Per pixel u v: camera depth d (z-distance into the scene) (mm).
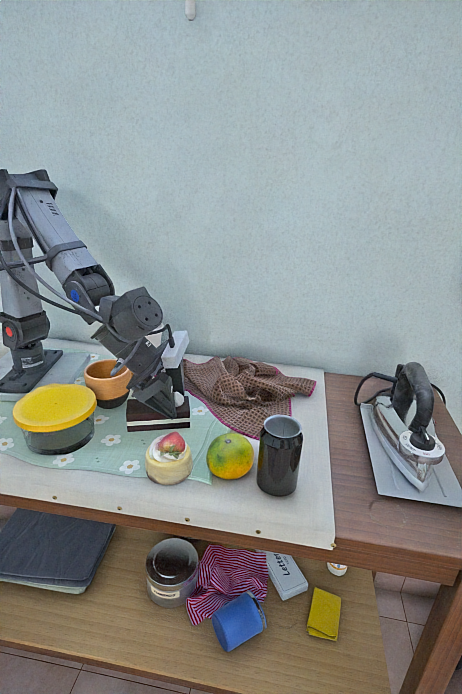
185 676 867
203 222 932
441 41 726
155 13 780
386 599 1303
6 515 1514
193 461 689
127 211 953
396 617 1254
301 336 1012
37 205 677
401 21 723
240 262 958
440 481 661
